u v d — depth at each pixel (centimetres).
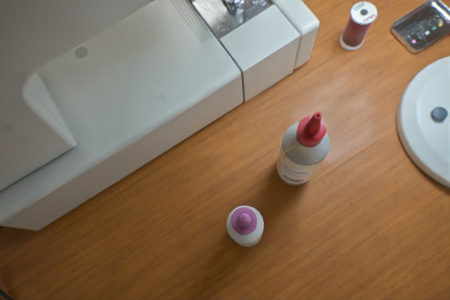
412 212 41.6
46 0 22.5
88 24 25.7
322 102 46.4
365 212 42.1
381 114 45.2
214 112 43.9
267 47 39.7
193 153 46.0
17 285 43.3
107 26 26.9
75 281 42.8
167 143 43.7
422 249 40.5
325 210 42.5
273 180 44.1
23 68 25.8
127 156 40.5
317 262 41.0
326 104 46.2
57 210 42.2
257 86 44.7
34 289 43.0
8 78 25.8
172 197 44.6
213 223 43.2
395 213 41.8
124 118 38.9
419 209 41.7
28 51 24.9
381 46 47.8
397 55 47.3
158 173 45.7
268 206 43.2
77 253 43.7
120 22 42.4
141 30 41.8
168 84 39.6
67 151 38.4
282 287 40.6
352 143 44.5
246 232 31.5
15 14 22.2
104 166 39.5
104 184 43.4
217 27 41.0
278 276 40.9
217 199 44.0
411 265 40.1
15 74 25.9
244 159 45.2
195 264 42.1
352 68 47.3
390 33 48.2
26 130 31.5
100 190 44.3
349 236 41.5
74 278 42.9
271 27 40.4
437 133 41.4
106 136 38.5
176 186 45.0
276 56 40.8
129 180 45.7
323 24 49.5
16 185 37.8
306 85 47.2
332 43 48.6
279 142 45.4
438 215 41.3
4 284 43.5
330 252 41.2
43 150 35.3
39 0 22.3
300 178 39.5
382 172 43.2
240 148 45.6
